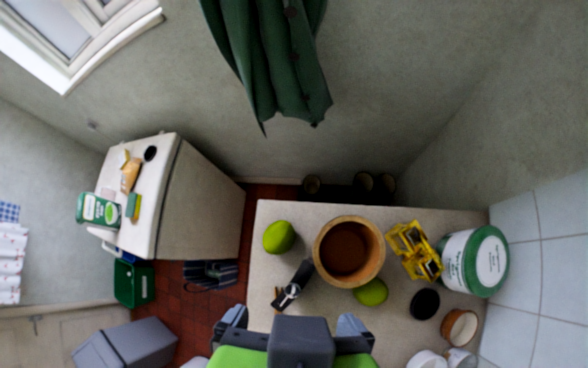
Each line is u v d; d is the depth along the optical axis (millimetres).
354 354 82
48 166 537
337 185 1345
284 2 155
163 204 588
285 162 1065
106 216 460
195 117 672
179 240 669
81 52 286
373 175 1106
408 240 277
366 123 647
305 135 783
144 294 1133
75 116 500
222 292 1229
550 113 124
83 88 361
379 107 549
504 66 203
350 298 335
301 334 77
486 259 197
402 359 271
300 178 1276
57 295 521
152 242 517
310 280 356
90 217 387
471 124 388
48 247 528
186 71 430
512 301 191
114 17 226
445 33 231
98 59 267
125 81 405
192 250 754
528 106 172
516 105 204
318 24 282
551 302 103
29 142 378
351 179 1213
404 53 327
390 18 248
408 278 327
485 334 231
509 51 172
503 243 196
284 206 404
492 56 218
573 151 92
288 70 274
